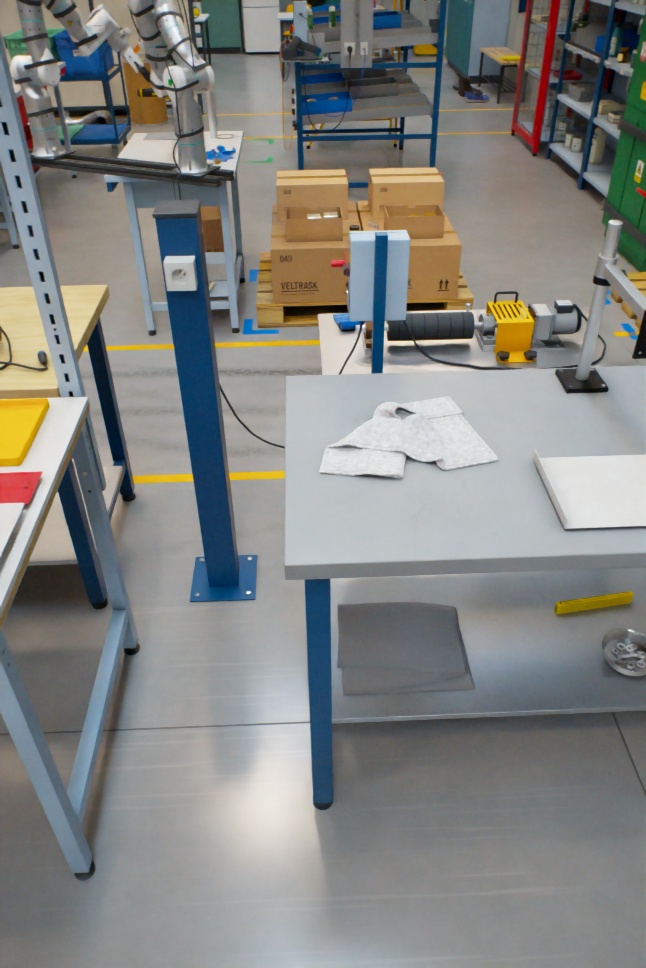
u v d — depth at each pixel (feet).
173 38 10.494
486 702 6.308
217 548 8.056
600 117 19.394
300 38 16.037
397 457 5.198
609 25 18.130
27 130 19.295
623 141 15.948
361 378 6.181
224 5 40.522
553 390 5.992
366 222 13.972
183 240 6.048
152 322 13.416
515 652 6.732
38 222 5.166
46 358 6.772
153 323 13.430
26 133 19.305
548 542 4.542
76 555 7.712
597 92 18.994
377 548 4.517
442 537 4.590
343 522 4.714
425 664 6.609
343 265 6.385
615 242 5.344
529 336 7.141
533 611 7.126
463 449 5.316
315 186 13.720
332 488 4.996
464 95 31.222
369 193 14.505
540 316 7.142
